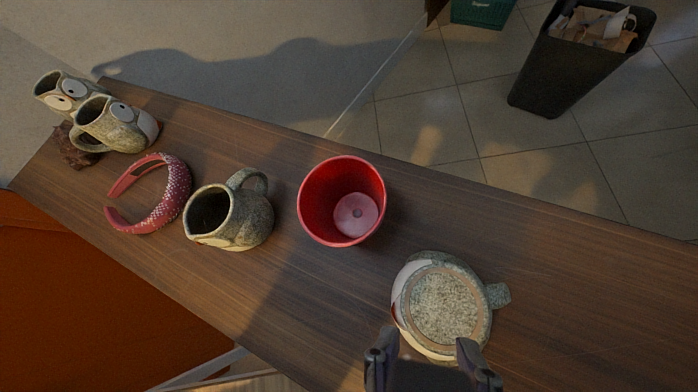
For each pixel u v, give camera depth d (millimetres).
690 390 223
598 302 258
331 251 334
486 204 316
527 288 275
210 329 1141
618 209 1178
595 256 273
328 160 274
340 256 329
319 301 313
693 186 1151
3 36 465
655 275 257
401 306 214
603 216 1179
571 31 1025
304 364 291
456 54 1703
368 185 313
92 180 476
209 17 717
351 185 332
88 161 475
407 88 1681
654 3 1540
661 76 1367
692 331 236
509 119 1453
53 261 641
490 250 296
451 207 323
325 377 282
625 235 274
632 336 243
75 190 475
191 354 1036
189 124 479
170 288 361
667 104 1307
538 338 257
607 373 237
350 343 290
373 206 336
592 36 1023
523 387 246
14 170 527
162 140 478
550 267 277
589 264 271
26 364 589
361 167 278
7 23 463
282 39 945
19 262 585
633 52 924
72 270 677
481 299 204
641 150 1251
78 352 682
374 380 104
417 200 335
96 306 726
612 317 251
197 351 1066
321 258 333
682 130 1247
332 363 286
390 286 303
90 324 711
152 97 532
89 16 538
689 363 229
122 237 412
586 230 283
